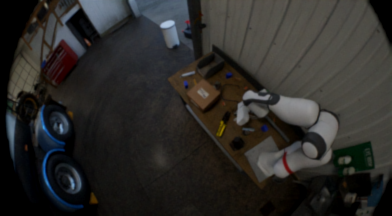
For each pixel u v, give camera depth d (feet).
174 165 5.476
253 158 2.852
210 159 5.536
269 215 4.205
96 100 7.043
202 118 3.328
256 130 3.145
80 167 4.881
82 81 8.029
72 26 6.775
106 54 8.965
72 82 8.271
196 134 5.990
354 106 1.067
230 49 3.650
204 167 5.410
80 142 5.874
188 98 3.430
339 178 1.726
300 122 1.139
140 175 5.276
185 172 5.346
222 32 3.346
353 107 1.099
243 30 2.661
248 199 4.701
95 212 4.015
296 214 3.394
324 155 0.857
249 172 2.763
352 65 0.825
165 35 7.086
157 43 8.636
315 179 2.874
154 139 5.956
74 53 8.394
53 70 6.003
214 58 3.906
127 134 6.077
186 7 11.134
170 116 6.371
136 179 5.188
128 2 8.795
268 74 3.013
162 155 5.658
